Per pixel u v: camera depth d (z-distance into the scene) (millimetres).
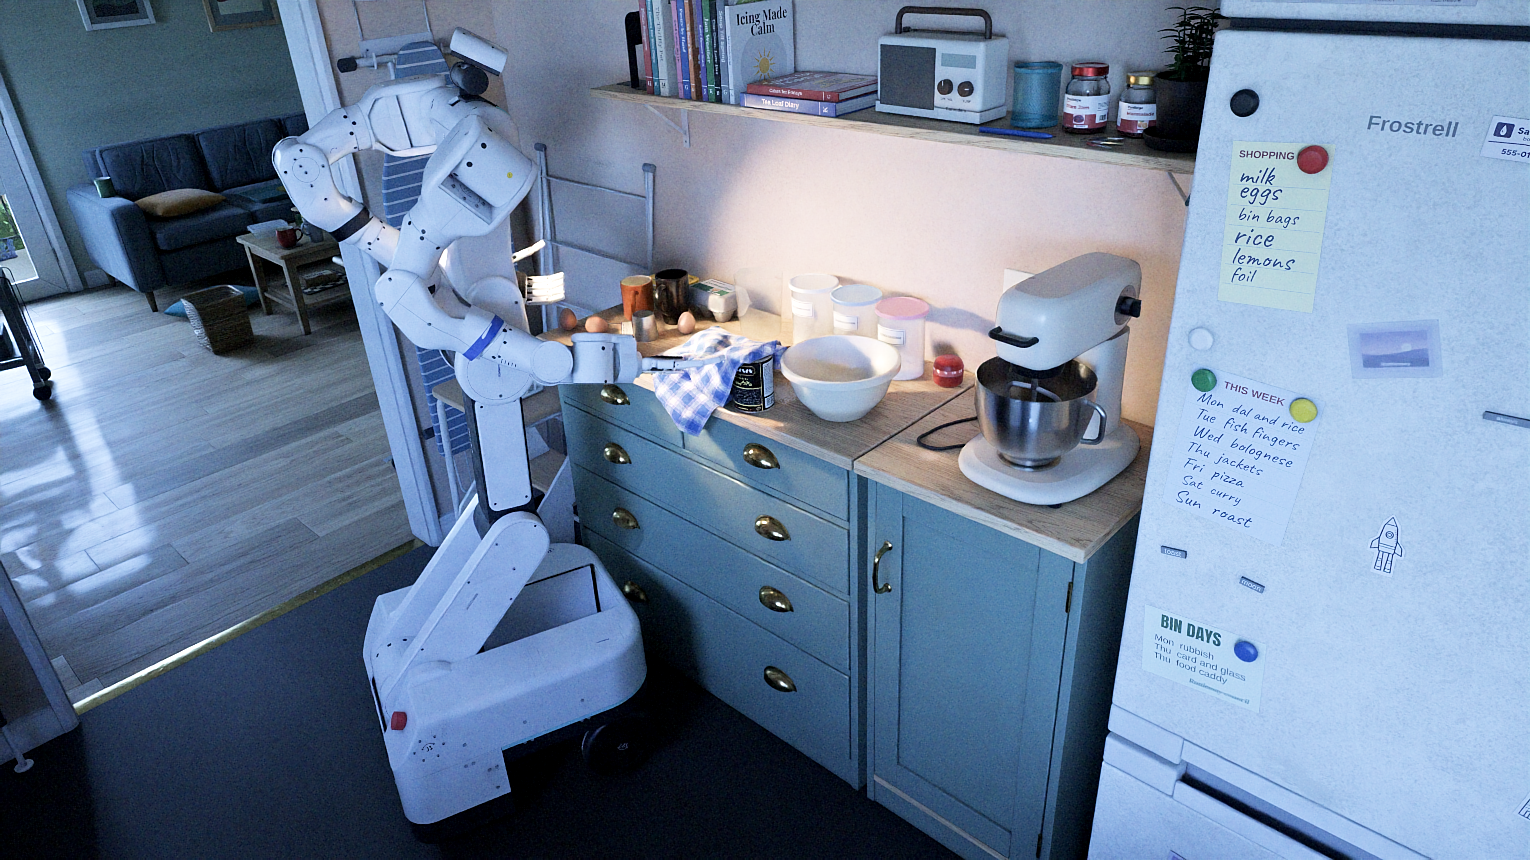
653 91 2240
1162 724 1354
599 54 2633
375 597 3047
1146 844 1456
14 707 2503
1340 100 936
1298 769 1233
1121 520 1635
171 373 4690
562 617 2527
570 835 2224
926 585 1885
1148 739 1380
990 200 1980
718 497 2233
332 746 2502
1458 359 948
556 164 2951
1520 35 852
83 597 3126
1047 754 1818
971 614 1831
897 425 1953
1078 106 1644
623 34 2540
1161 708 1345
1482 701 1050
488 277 1882
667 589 2541
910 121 1833
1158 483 1220
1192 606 1252
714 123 2433
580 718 2213
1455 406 965
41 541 3431
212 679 2751
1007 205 1958
